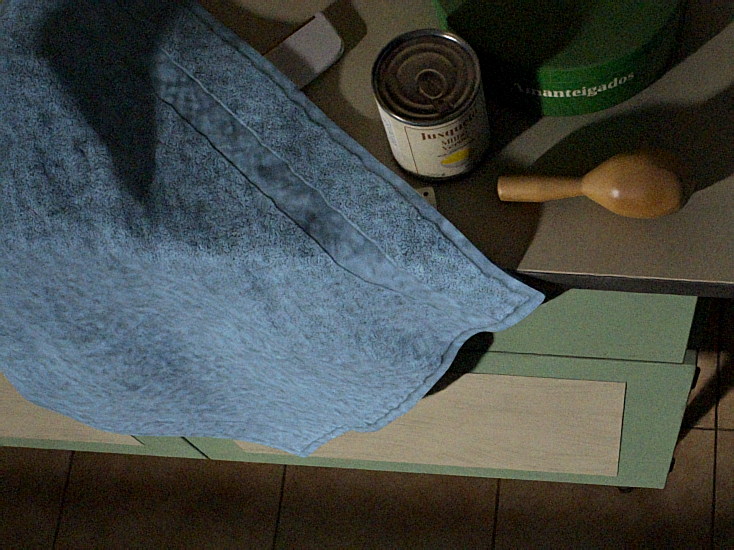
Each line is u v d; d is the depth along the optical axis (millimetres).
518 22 838
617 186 828
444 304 885
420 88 802
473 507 1670
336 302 890
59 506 1671
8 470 1688
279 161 872
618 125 888
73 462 1691
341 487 1679
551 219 864
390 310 902
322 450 1424
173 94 887
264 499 1674
